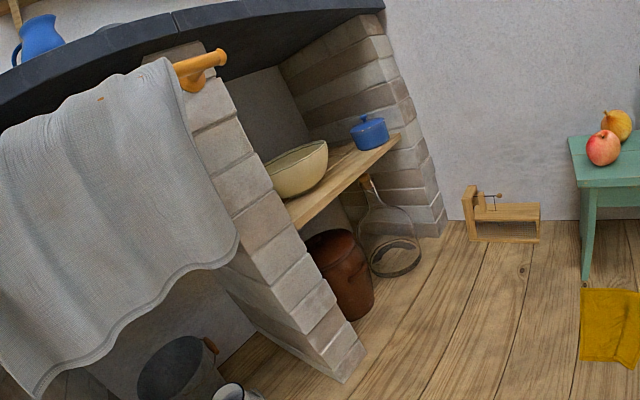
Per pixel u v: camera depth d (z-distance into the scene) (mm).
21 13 392
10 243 154
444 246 885
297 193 634
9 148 170
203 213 289
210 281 798
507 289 600
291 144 1035
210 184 323
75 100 219
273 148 980
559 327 426
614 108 434
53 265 189
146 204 278
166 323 690
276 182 597
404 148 846
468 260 769
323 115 989
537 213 652
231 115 435
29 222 180
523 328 481
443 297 694
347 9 595
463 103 740
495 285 633
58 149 195
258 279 490
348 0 588
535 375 373
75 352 186
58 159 195
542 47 502
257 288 526
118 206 260
